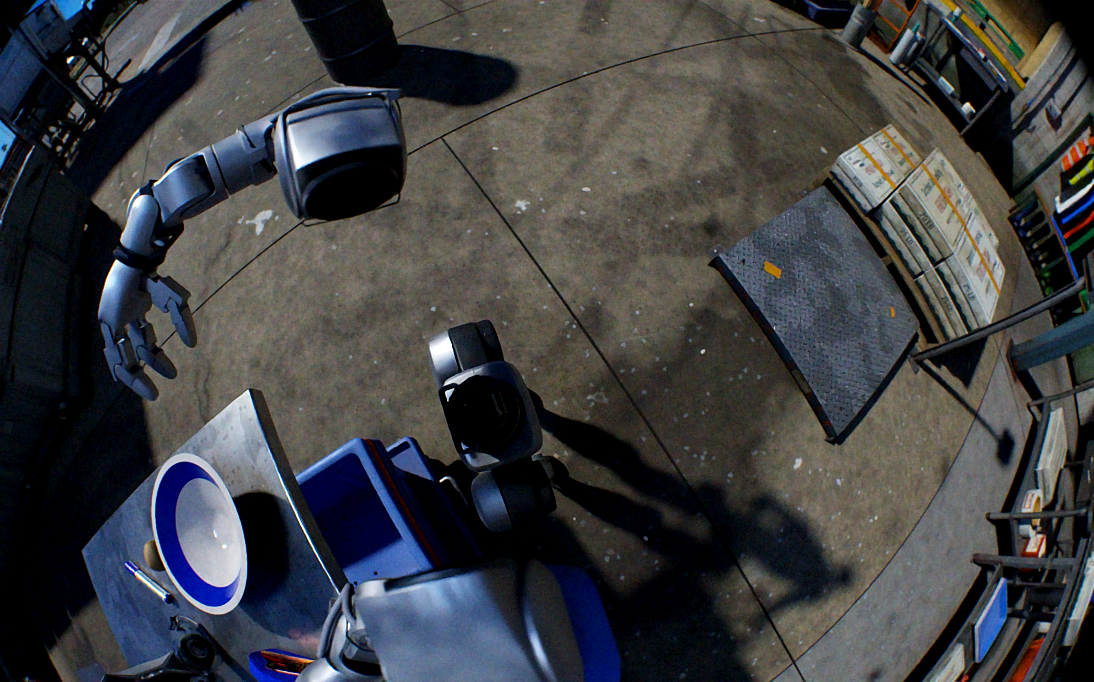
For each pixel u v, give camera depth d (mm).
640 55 1681
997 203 1441
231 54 2131
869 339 1152
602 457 1191
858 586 983
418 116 1605
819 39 1833
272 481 374
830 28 1924
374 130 170
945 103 1759
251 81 1900
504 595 114
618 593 1074
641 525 1129
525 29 1780
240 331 1366
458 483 1189
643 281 1334
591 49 1701
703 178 1445
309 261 1426
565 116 1556
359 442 765
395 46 1691
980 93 1239
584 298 1327
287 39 2032
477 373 493
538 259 1372
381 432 1239
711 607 1035
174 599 326
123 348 234
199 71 2155
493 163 1497
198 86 2048
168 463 313
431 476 1037
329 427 1250
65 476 1207
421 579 119
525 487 502
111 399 1324
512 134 1537
